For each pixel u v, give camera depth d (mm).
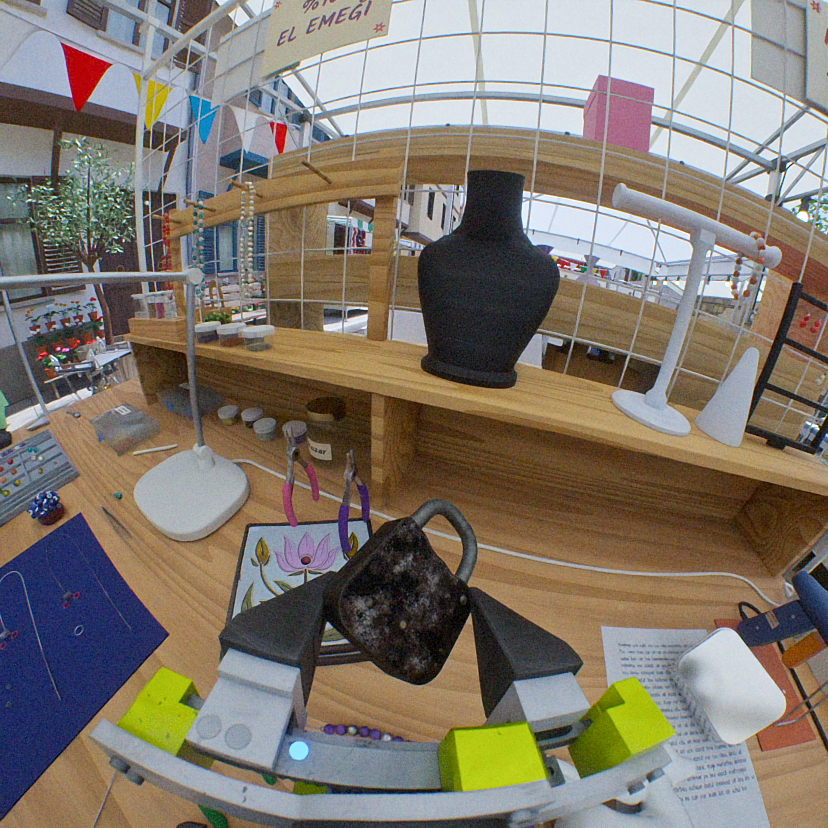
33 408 1271
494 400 259
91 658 107
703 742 89
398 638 86
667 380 248
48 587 133
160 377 557
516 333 276
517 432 429
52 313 1439
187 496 297
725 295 3270
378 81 885
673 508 388
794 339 335
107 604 156
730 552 282
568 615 240
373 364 319
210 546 268
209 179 2806
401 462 422
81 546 193
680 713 119
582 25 419
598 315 414
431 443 486
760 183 661
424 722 148
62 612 123
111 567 191
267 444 478
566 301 424
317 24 227
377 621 85
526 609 251
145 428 452
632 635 205
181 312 550
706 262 2126
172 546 250
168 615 178
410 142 372
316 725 135
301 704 55
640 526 358
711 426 235
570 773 93
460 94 798
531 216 3189
